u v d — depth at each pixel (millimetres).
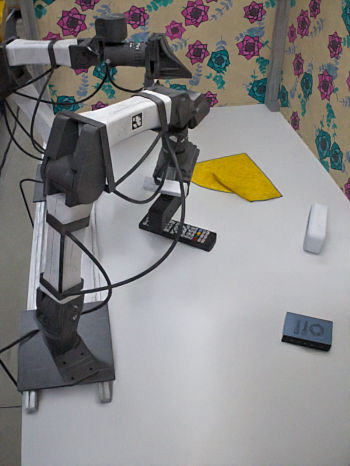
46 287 709
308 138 1393
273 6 1368
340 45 1087
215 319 893
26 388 745
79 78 1440
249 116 1568
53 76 1415
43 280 710
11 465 1310
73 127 617
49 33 1304
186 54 1450
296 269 995
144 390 773
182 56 1453
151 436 705
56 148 612
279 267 1001
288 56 1432
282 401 749
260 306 916
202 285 964
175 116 747
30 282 973
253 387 773
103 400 744
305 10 1240
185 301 931
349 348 827
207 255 1034
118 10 1295
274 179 1265
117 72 1452
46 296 735
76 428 714
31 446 686
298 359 814
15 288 1913
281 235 1083
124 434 708
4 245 2126
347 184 1185
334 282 961
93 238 1055
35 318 854
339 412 725
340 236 1077
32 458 669
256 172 1289
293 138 1448
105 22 853
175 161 710
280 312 903
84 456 676
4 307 1830
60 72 1410
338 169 1225
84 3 1257
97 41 890
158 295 944
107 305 892
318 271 988
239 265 1008
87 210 657
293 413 729
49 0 1227
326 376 783
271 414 730
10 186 2508
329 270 990
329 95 1203
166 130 728
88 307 888
